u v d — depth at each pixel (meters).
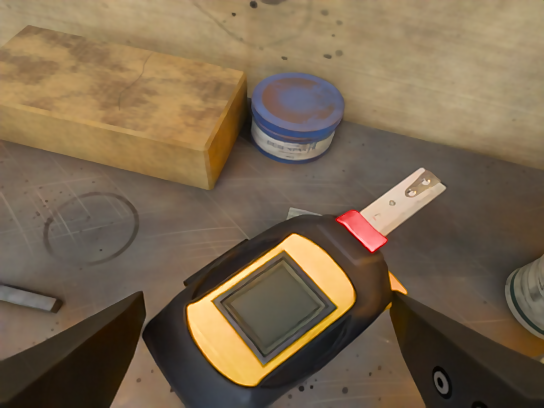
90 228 0.315
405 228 0.343
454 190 0.373
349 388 0.263
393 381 0.268
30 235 0.306
